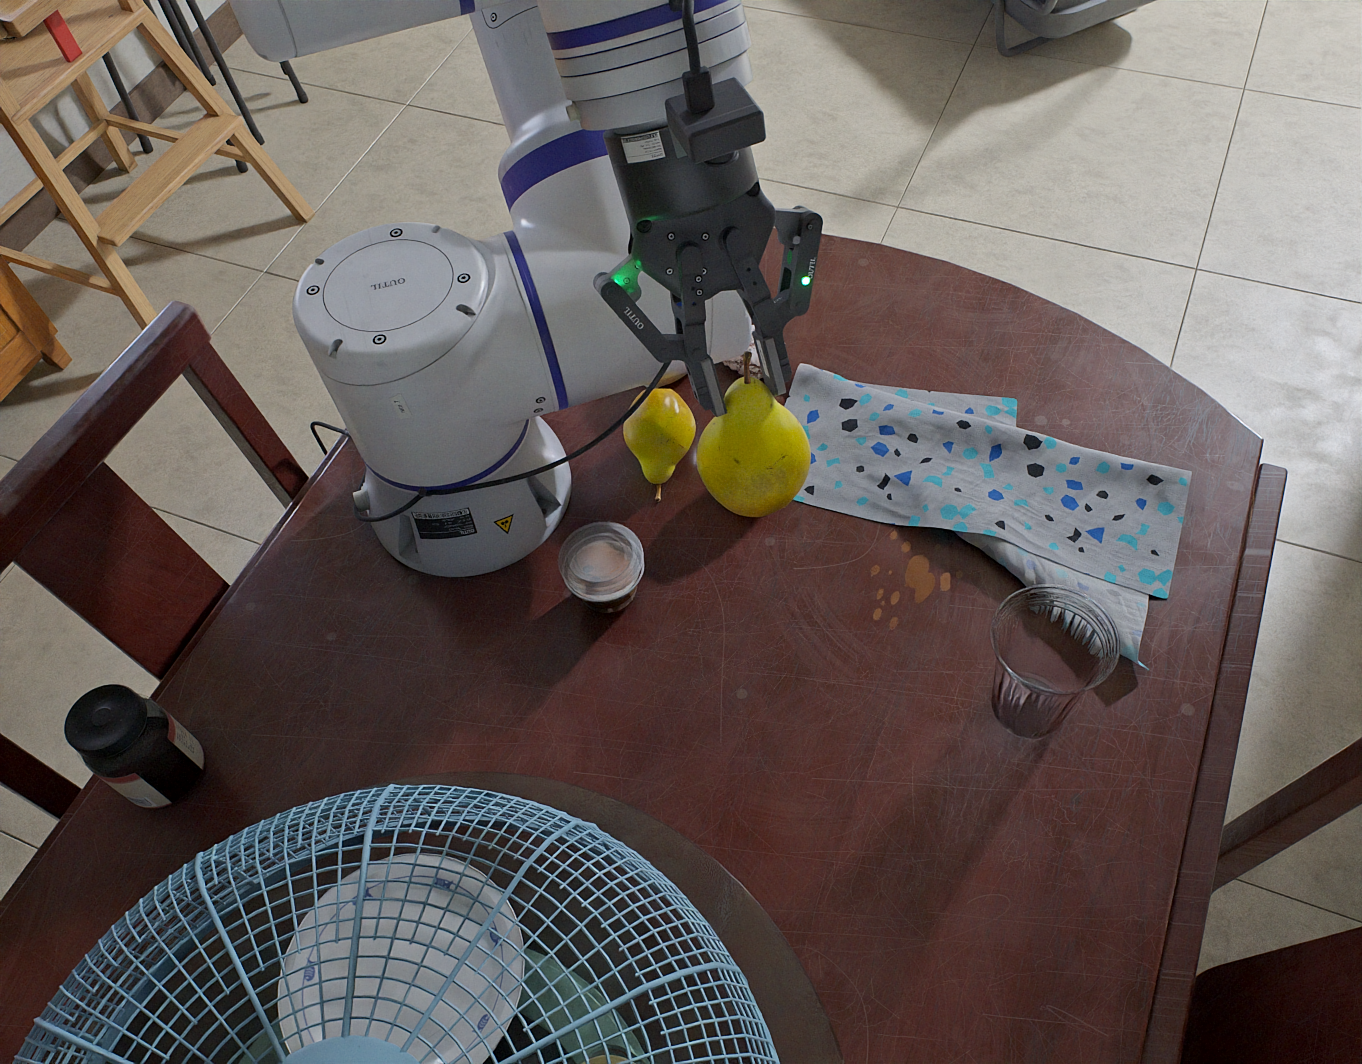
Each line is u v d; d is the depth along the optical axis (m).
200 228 2.584
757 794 0.956
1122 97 2.593
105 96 2.686
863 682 1.006
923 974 0.868
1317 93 2.550
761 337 0.682
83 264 2.545
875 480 1.115
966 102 2.625
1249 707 1.767
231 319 2.413
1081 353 1.195
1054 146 2.519
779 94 2.693
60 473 1.023
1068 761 0.952
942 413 1.135
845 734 0.980
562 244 0.936
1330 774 0.924
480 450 0.996
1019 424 1.149
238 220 2.589
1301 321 2.188
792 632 1.038
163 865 0.961
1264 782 1.700
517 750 0.995
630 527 1.116
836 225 2.432
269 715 1.032
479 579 1.096
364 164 2.666
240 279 2.479
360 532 1.137
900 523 1.090
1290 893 1.610
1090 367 1.183
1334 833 1.651
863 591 1.056
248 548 2.079
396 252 0.939
